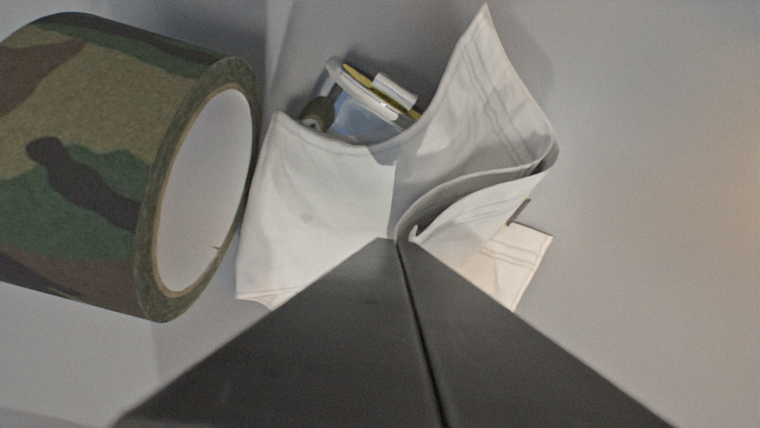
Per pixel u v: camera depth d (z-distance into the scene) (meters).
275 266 0.217
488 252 0.215
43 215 0.113
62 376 0.276
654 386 0.250
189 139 0.197
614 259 0.220
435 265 0.093
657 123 0.193
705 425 0.258
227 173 0.202
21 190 0.111
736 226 0.209
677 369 0.244
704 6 0.174
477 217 0.169
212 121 0.190
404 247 0.109
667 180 0.203
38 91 0.112
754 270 0.218
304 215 0.181
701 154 0.197
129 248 0.115
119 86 0.117
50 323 0.260
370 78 0.172
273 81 0.196
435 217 0.169
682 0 0.174
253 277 0.221
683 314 0.230
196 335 0.256
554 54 0.185
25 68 0.114
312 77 0.195
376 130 0.139
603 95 0.190
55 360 0.271
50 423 0.294
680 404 0.253
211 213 0.200
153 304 0.137
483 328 0.059
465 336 0.055
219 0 0.185
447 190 0.154
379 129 0.139
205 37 0.191
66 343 0.265
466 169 0.174
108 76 0.118
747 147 0.195
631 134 0.196
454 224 0.163
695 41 0.179
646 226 0.212
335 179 0.150
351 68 0.164
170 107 0.117
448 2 0.179
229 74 0.146
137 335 0.259
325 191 0.160
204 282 0.184
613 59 0.184
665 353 0.240
